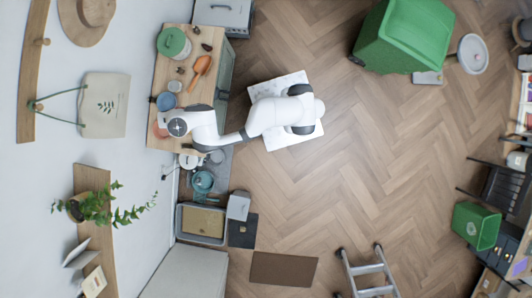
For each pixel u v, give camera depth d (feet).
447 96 7.031
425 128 7.221
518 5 6.295
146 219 5.510
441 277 8.164
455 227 7.503
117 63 3.434
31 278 2.013
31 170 2.064
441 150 7.327
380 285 8.185
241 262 8.043
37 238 2.165
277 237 7.866
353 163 7.440
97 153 3.334
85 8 2.185
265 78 7.079
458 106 7.072
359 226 7.778
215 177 7.547
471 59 4.801
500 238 6.312
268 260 7.974
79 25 2.302
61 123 2.471
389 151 7.362
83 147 2.975
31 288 1.992
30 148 2.023
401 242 7.878
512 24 5.865
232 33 6.438
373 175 7.493
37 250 2.154
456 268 8.103
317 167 7.474
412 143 7.308
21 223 1.928
